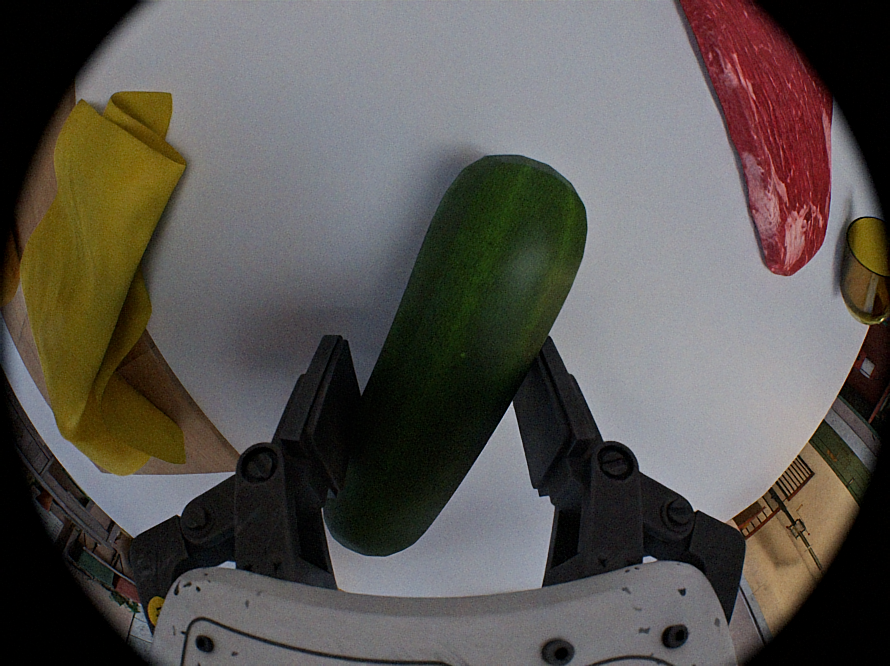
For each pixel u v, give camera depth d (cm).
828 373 19.9
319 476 6.3
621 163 8.3
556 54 6.5
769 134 5.8
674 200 8.9
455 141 7.9
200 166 7.1
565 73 6.8
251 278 9.3
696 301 11.2
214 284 9.2
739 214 9.2
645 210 9.1
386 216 8.8
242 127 6.8
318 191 8.2
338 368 7.8
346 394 8.5
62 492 51.3
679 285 10.7
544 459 7.0
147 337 9.6
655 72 6.5
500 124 7.7
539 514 18.9
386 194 8.5
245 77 5.9
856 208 8.0
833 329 15.0
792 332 13.5
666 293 10.9
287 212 8.4
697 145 7.8
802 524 94.8
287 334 10.5
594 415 13.9
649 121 7.5
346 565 22.6
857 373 46.9
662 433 15.9
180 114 5.9
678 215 9.2
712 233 9.6
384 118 7.4
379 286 9.9
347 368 8.7
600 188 8.7
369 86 6.8
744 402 16.4
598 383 12.9
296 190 8.1
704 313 11.6
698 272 10.5
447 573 24.6
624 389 13.3
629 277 10.4
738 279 10.8
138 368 10.1
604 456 5.6
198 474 14.9
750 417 18.0
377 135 7.6
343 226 8.8
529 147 8.1
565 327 11.3
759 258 10.3
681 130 7.6
